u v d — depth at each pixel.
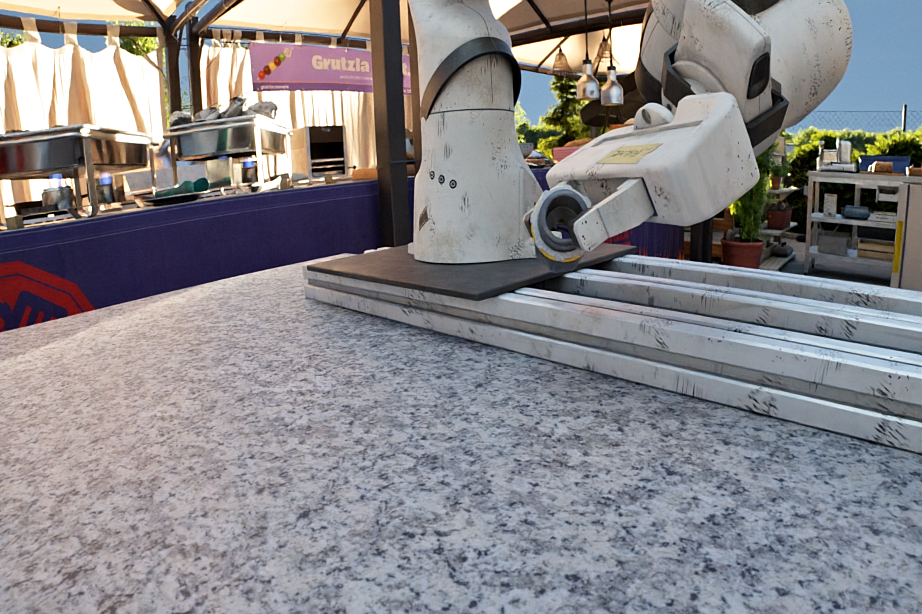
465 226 0.567
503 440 0.310
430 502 0.254
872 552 0.187
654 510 0.236
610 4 3.982
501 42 0.540
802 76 0.352
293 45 4.457
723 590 0.183
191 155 1.695
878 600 0.164
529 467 0.280
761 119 0.336
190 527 0.233
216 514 0.244
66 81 3.199
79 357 0.497
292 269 0.931
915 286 1.937
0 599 0.180
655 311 0.386
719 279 0.516
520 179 0.573
